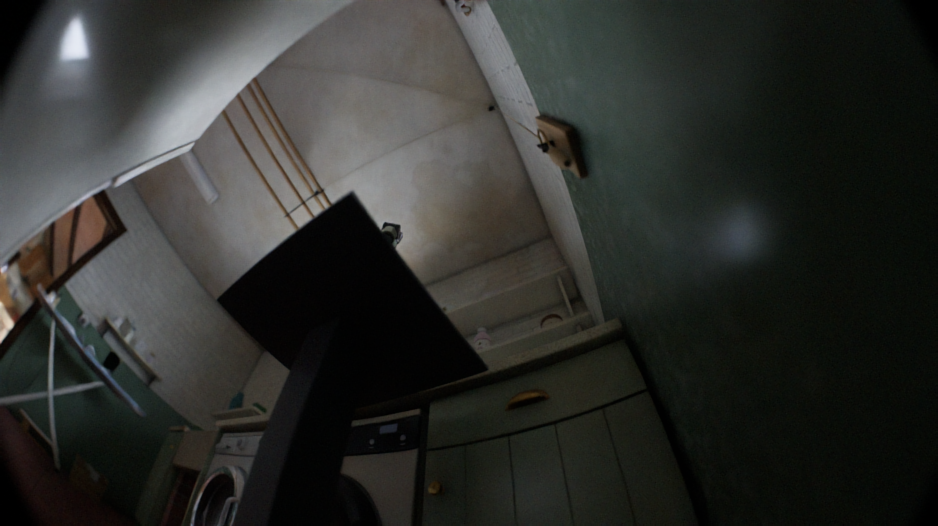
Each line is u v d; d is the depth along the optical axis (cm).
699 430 30.1
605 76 23.9
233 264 228.4
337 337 51.4
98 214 166.2
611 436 49.5
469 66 157.4
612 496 40.1
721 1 7.0
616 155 31.9
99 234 179.8
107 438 87.9
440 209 210.1
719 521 23.2
